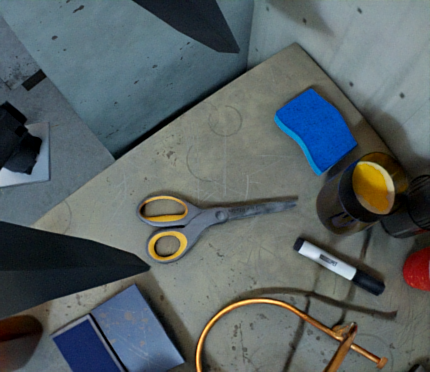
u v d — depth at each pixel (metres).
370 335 0.460
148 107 0.685
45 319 0.472
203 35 0.121
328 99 0.542
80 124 1.347
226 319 0.472
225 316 0.473
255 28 0.659
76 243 0.118
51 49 0.403
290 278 0.483
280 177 0.515
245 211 0.492
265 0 0.564
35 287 0.091
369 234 0.494
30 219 1.266
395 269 0.481
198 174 0.518
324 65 0.548
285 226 0.499
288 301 0.476
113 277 0.113
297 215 0.502
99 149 1.322
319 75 0.552
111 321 0.456
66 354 0.449
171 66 0.616
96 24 0.420
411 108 0.427
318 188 0.511
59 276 0.096
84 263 0.105
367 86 0.485
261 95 0.545
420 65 0.364
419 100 0.403
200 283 0.484
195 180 0.516
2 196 1.288
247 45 0.720
